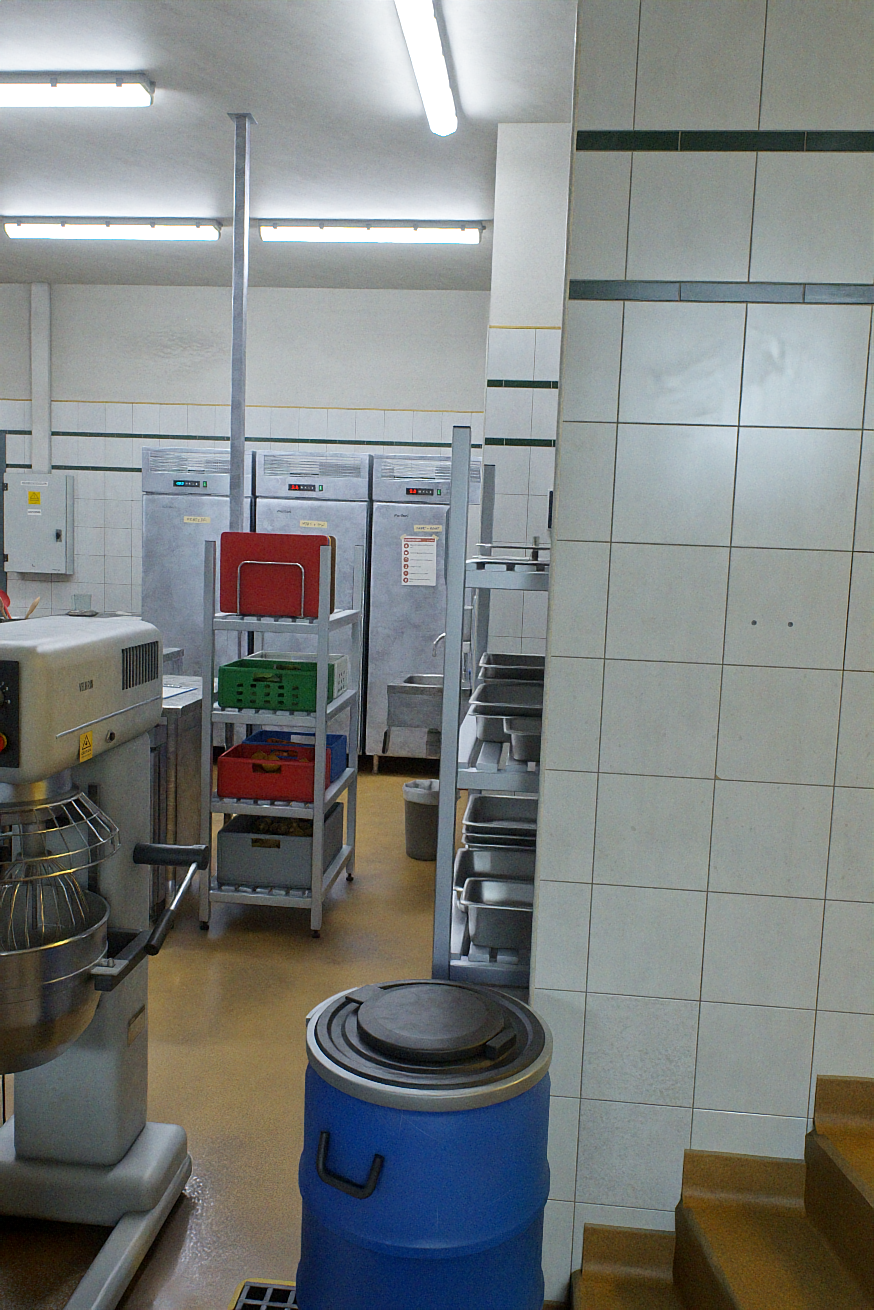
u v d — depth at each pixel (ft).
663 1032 6.037
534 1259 5.192
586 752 5.913
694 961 5.977
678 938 5.972
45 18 11.417
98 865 6.863
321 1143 4.933
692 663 5.806
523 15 10.955
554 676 5.886
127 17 11.324
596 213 5.607
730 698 5.803
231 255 20.833
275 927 12.889
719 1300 5.447
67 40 11.912
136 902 7.209
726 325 5.601
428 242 18.316
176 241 19.981
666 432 5.689
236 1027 10.236
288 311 23.405
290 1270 6.877
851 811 5.802
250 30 11.509
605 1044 6.078
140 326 23.765
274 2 10.885
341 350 23.380
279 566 12.427
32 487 23.908
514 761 6.925
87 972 6.086
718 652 5.784
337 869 13.607
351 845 14.679
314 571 12.392
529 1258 5.132
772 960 5.931
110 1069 7.042
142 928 7.344
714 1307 5.524
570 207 5.611
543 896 6.024
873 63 5.397
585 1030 6.081
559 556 5.814
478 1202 4.845
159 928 6.422
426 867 15.493
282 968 11.675
